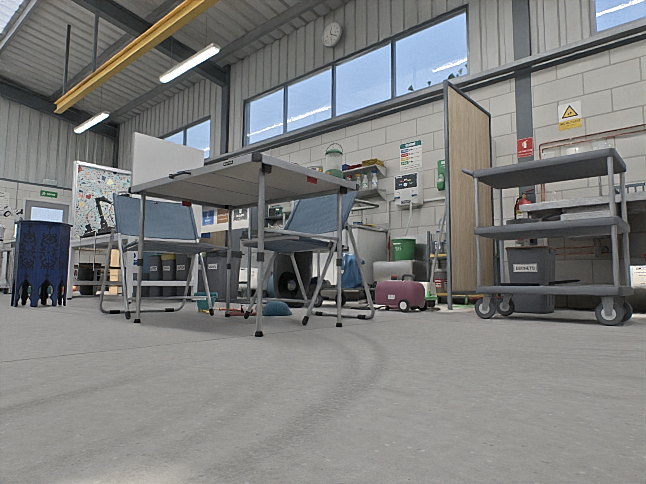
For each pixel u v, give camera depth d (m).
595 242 3.677
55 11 7.259
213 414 0.678
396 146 5.551
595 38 4.045
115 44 7.909
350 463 0.496
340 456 0.516
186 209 3.067
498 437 0.585
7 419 0.646
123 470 0.473
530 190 4.329
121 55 5.783
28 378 0.921
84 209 5.376
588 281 4.036
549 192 4.317
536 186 4.402
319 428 0.616
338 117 6.081
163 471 0.472
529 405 0.742
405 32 5.678
